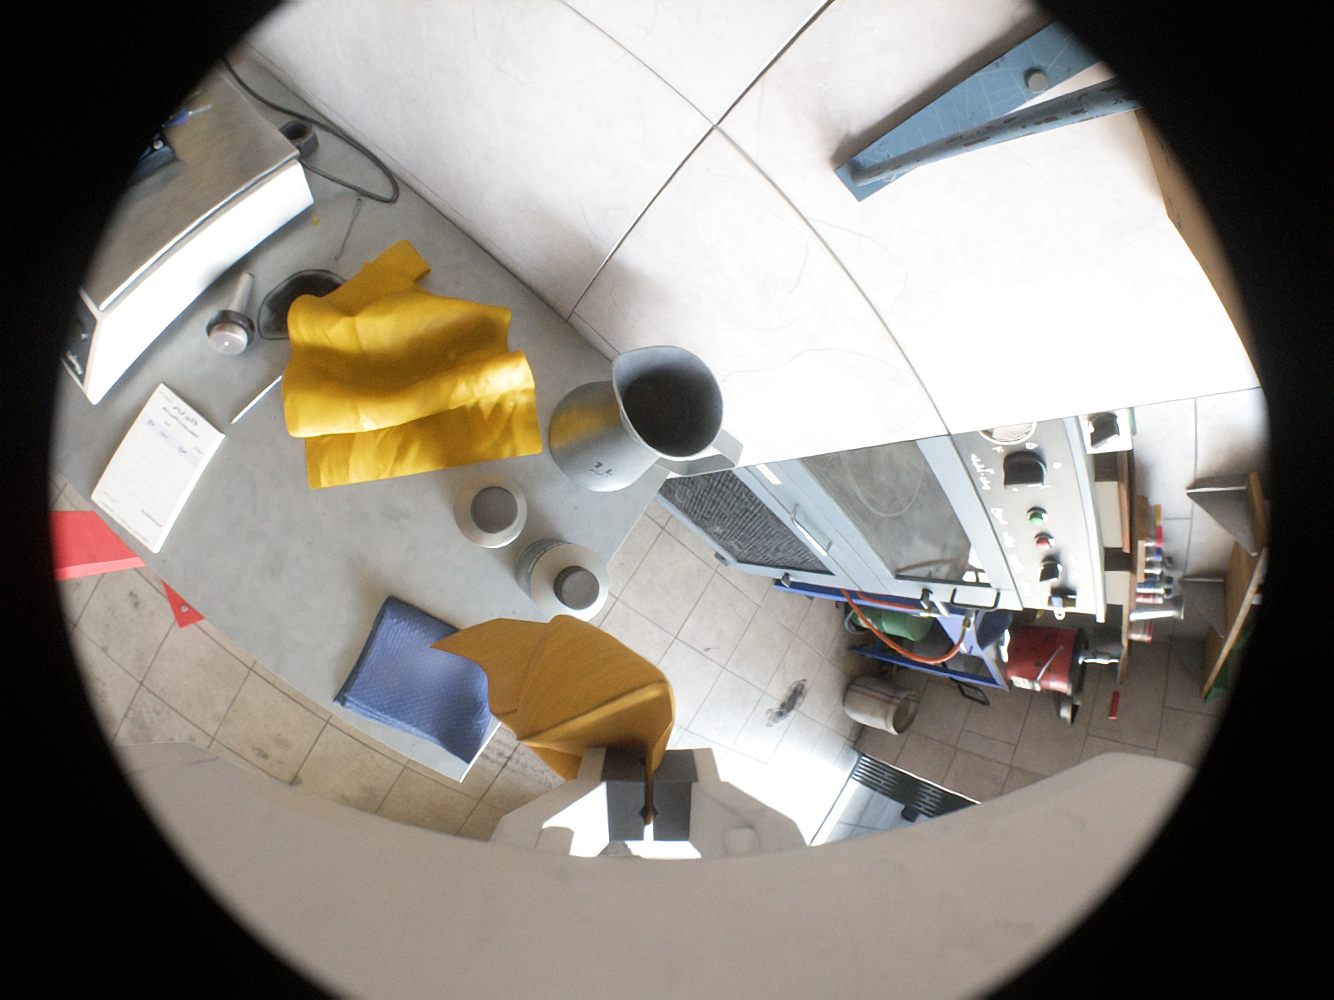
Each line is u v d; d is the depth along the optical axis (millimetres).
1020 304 174
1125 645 873
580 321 460
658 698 82
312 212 323
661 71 176
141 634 634
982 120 113
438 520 390
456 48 201
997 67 92
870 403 318
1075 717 1120
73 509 547
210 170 199
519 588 424
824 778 1828
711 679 1523
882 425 329
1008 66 89
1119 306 132
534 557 364
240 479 291
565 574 326
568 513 456
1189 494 595
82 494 196
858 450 801
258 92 269
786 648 1715
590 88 203
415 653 355
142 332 215
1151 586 704
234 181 213
